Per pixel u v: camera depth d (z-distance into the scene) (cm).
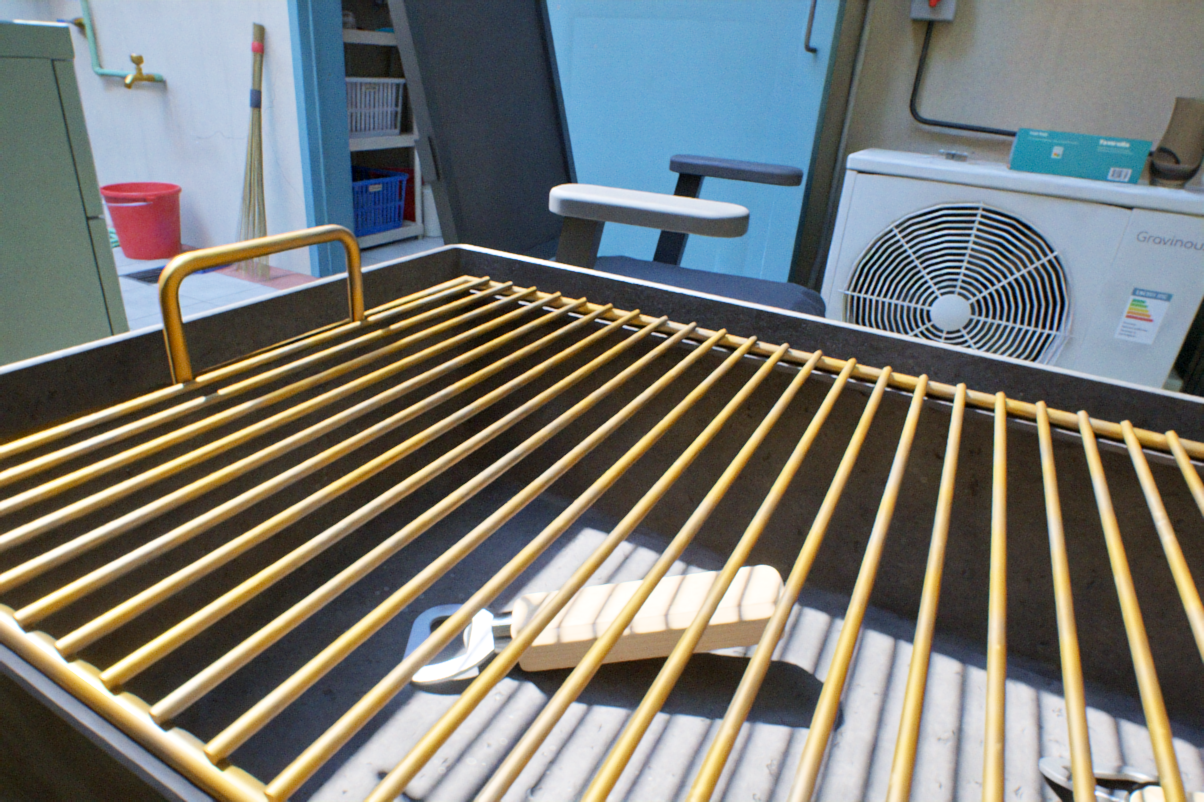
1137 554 27.3
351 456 34.0
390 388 35.5
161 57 273.3
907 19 157.2
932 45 156.8
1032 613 29.7
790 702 27.7
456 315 39.1
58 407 22.1
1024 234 139.2
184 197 296.2
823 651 30.3
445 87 104.4
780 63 156.3
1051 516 19.4
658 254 144.6
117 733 10.1
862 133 169.7
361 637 13.8
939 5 148.9
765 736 26.2
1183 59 137.9
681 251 143.7
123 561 15.1
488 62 115.4
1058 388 27.0
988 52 152.4
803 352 30.6
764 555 34.7
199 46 261.7
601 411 36.8
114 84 292.2
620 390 36.0
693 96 171.2
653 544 36.5
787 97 157.7
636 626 26.8
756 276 175.5
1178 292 123.2
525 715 26.3
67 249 71.8
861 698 28.1
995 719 12.8
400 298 35.0
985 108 156.3
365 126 307.0
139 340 24.0
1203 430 25.2
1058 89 149.0
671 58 171.6
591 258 93.7
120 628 25.2
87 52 293.3
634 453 21.0
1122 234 124.2
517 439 39.8
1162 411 25.7
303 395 30.8
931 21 153.2
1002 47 150.9
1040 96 150.8
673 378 26.7
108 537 16.0
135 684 25.9
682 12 166.0
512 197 121.8
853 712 27.4
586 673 13.3
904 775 11.6
